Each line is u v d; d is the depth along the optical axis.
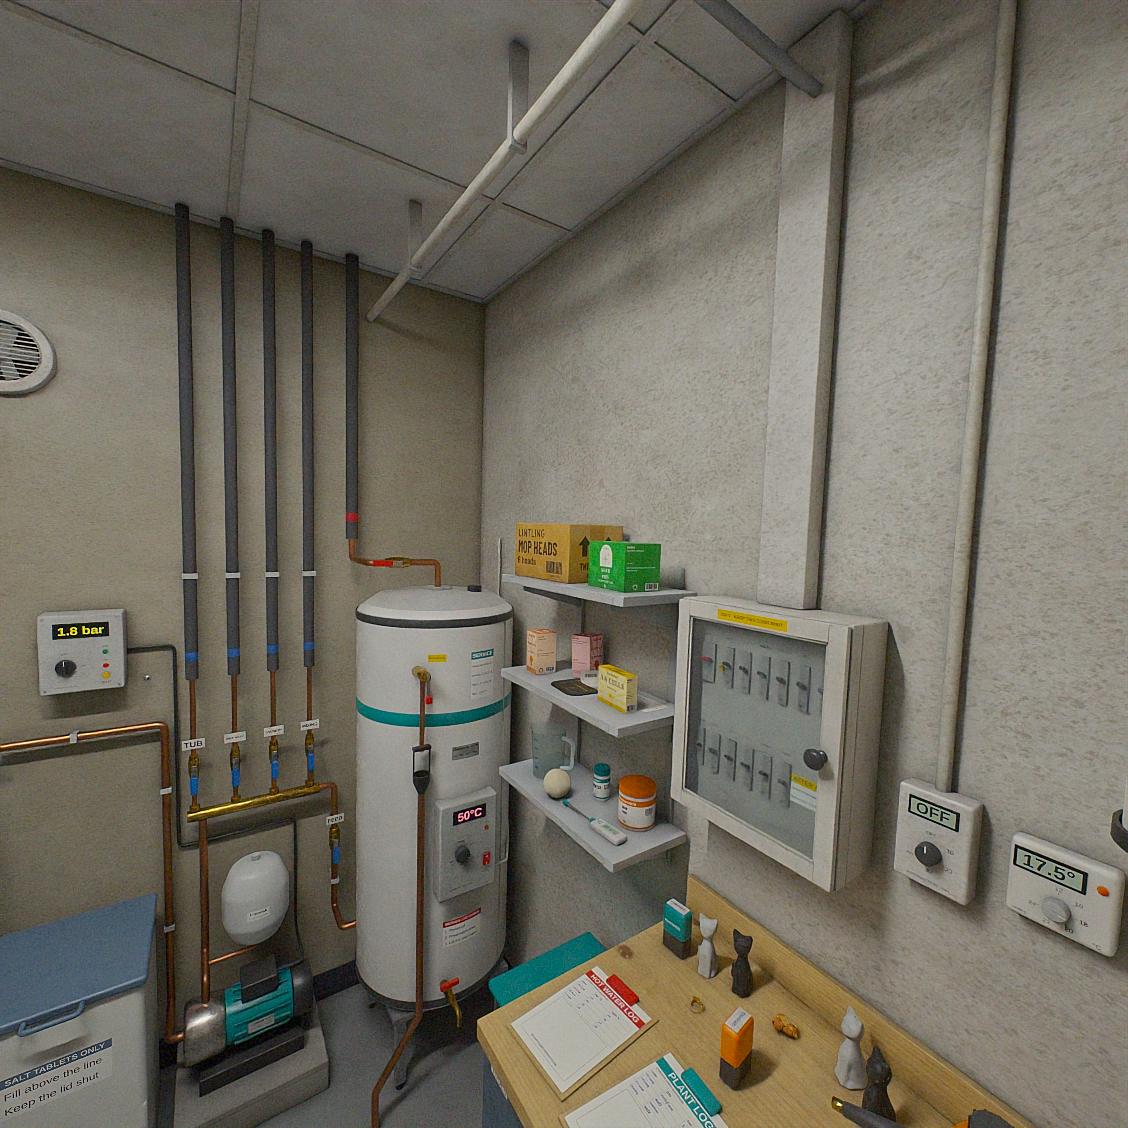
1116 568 0.674
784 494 1.006
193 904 1.753
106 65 1.073
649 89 1.093
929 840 0.817
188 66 1.070
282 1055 1.677
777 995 1.038
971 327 0.797
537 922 1.891
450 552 2.160
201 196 1.502
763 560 1.046
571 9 0.929
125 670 1.561
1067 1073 0.720
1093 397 0.689
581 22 0.952
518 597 1.969
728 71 1.044
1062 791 0.720
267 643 1.747
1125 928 0.672
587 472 1.602
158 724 1.622
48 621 1.440
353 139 1.260
